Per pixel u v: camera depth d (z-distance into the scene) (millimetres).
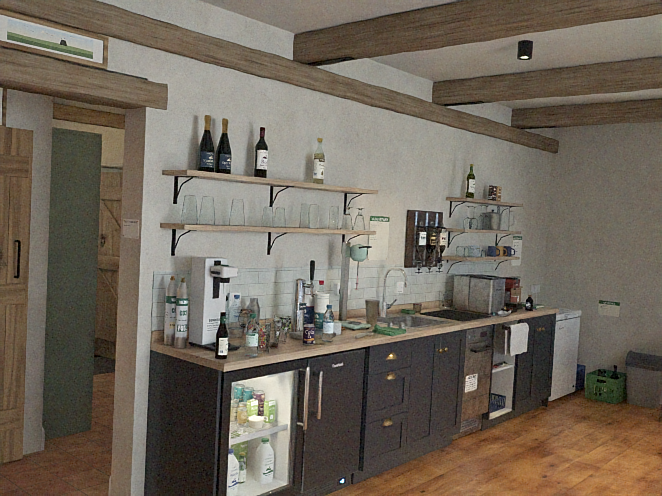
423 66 4881
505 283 5781
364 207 4828
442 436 4709
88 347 4767
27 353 4264
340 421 3873
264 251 4118
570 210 7050
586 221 6938
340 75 4442
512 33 3333
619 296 6716
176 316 3420
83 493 3762
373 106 4791
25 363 4157
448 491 4063
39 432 4359
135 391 3497
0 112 4029
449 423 4784
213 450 3186
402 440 4333
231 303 3905
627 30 3756
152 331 3531
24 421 4280
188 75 3609
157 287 3545
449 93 5273
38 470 4051
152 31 3349
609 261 6782
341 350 3773
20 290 4081
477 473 4383
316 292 4198
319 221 4477
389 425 4166
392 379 4202
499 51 4351
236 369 3193
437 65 4827
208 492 3211
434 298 5603
